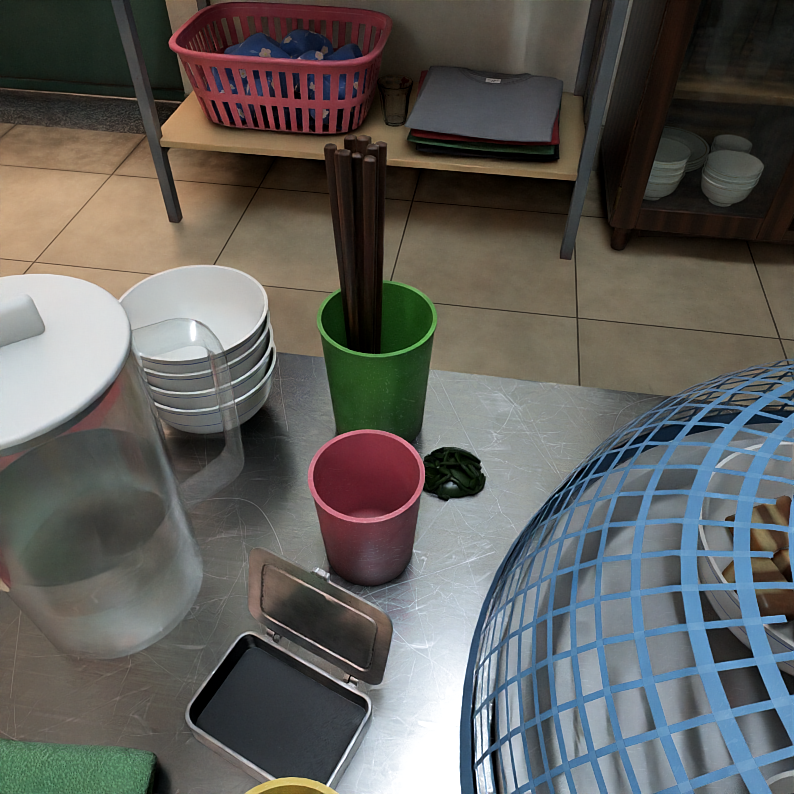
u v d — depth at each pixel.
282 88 1.461
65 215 1.688
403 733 0.429
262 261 1.561
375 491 0.518
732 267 1.556
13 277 0.375
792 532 0.321
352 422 0.557
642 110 1.326
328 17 1.620
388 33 1.496
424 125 1.423
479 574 0.505
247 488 0.557
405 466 0.481
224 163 1.871
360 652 0.409
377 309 0.520
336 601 0.399
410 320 0.564
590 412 0.616
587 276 1.529
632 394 0.632
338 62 1.381
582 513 0.512
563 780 0.407
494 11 1.623
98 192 1.763
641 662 0.309
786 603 0.446
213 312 0.589
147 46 2.009
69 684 0.448
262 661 0.454
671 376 1.313
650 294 1.486
